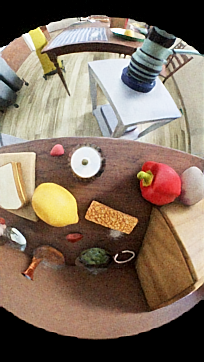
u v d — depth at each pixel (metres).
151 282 0.111
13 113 0.895
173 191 0.125
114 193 0.197
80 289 0.146
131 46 0.178
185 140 0.990
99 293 0.136
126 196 0.198
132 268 0.225
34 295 0.079
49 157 0.184
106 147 0.183
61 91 0.885
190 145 0.946
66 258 0.229
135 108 0.315
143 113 0.318
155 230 0.172
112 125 0.743
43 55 0.371
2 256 0.152
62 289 0.134
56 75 0.820
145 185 0.155
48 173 0.189
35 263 0.178
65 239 0.198
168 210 0.154
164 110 0.311
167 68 0.716
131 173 0.191
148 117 0.320
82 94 0.905
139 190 0.197
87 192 0.196
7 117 0.897
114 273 0.213
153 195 0.134
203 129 0.632
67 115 0.949
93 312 0.069
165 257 0.111
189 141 0.954
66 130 0.978
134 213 0.205
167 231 0.131
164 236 0.136
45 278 0.157
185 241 0.085
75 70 0.816
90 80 0.405
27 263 0.187
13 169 0.145
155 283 0.097
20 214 0.188
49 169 0.188
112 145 0.183
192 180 0.129
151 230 0.189
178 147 1.009
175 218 0.132
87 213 0.188
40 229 0.211
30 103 0.890
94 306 0.090
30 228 0.212
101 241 0.216
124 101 0.310
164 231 0.140
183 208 0.150
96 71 0.278
